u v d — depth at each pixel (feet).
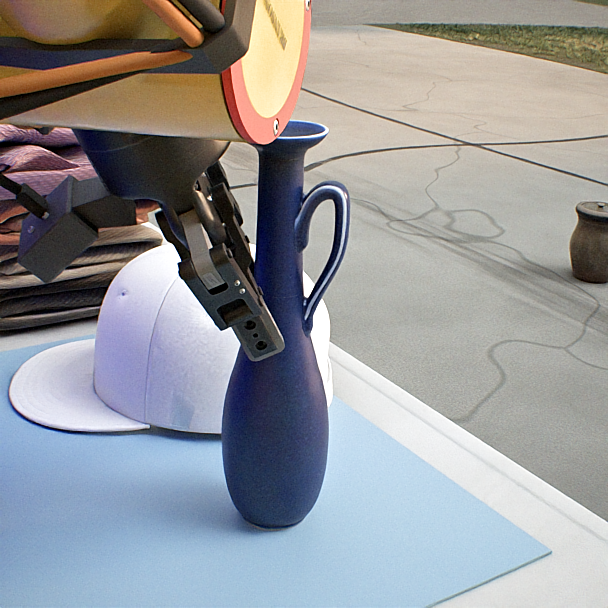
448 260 11.158
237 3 0.832
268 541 1.943
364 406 2.533
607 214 10.272
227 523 1.997
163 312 2.283
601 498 6.502
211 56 0.836
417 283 10.412
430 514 2.053
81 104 0.988
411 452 2.302
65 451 2.235
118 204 1.625
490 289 10.321
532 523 2.035
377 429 2.404
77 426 2.311
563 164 16.107
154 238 3.012
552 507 2.103
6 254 2.791
